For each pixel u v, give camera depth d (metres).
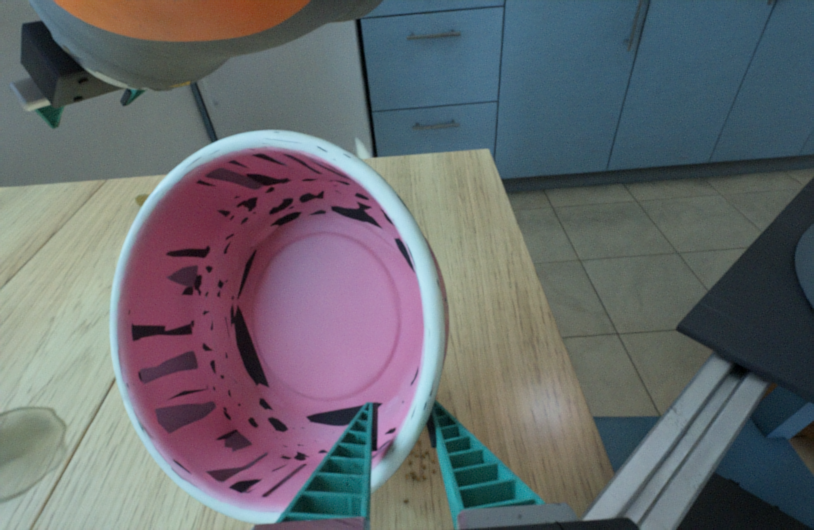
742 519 0.435
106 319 0.358
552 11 1.364
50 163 0.879
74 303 0.375
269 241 0.249
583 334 1.261
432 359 0.156
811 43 1.449
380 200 0.165
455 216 0.433
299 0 0.170
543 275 1.459
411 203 0.457
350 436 0.160
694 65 1.483
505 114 1.575
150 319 0.221
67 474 0.260
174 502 0.243
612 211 1.705
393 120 1.577
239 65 1.414
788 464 0.514
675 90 1.537
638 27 1.401
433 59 1.446
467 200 0.453
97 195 0.519
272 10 0.168
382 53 1.429
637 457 0.213
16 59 0.819
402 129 1.600
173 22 0.168
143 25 0.174
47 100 0.292
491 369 0.294
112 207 0.495
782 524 0.429
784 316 0.264
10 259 0.432
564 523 0.092
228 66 1.415
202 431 0.219
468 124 1.595
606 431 0.559
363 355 0.228
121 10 0.166
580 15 1.374
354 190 0.225
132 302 0.211
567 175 1.819
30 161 0.833
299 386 0.240
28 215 0.495
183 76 0.234
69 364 0.324
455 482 0.125
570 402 0.271
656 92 1.539
